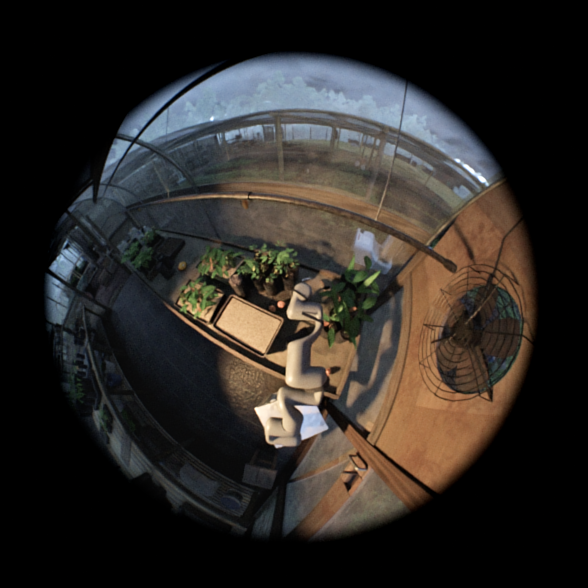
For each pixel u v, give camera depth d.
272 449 1.042
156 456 0.418
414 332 0.493
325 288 0.969
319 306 0.580
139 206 0.459
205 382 1.380
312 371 0.462
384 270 1.869
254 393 1.351
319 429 0.719
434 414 0.195
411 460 0.147
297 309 0.571
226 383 1.390
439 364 0.283
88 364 0.527
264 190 0.731
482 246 0.174
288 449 1.043
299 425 0.446
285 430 0.457
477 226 0.184
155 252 1.240
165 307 1.813
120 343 1.493
